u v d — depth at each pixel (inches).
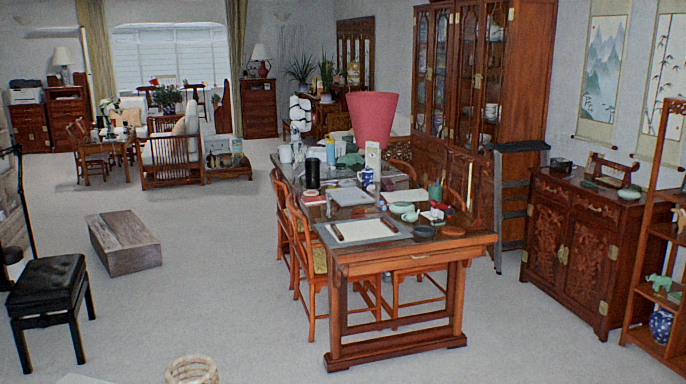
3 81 319.97
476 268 156.25
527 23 140.19
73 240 181.12
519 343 117.36
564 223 126.06
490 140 181.58
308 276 115.88
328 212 108.34
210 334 122.57
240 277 152.12
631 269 112.75
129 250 152.14
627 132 122.97
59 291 104.84
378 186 131.84
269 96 356.66
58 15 318.50
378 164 133.11
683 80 105.64
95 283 148.60
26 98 312.01
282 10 358.25
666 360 103.01
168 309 134.09
